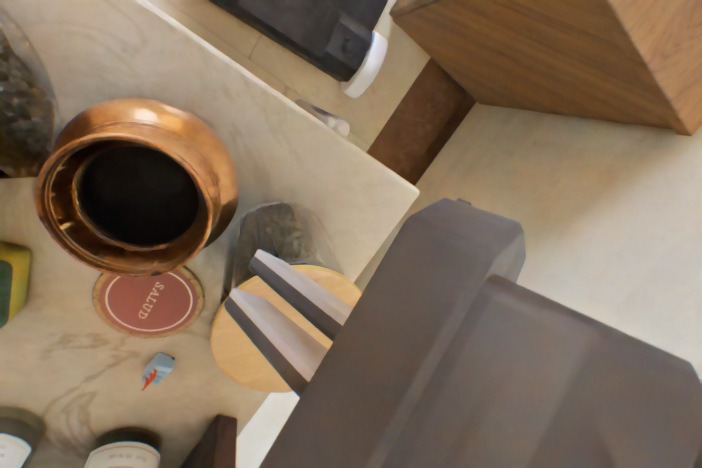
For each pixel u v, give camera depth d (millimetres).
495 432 63
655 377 56
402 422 71
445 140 1257
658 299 556
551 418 60
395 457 70
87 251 199
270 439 672
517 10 602
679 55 521
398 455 70
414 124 1280
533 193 846
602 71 607
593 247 674
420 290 79
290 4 858
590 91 686
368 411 73
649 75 530
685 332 512
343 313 99
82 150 179
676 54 518
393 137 1281
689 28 505
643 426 54
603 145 753
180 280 313
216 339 202
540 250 763
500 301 72
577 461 56
